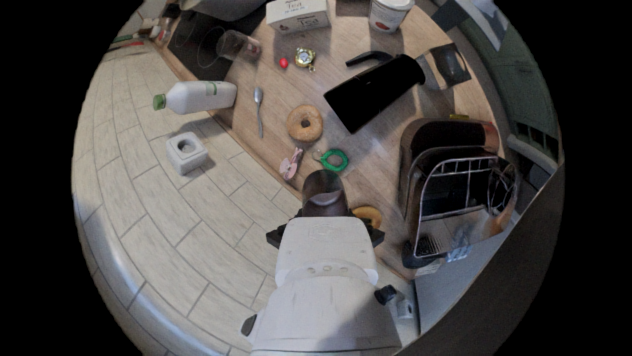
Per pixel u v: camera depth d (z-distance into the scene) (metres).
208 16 0.197
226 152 0.329
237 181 0.306
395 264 0.501
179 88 0.170
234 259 0.200
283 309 0.055
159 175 0.167
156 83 0.218
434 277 0.461
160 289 0.079
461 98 0.213
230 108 0.357
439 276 0.442
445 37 0.151
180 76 0.319
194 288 0.122
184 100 0.189
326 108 0.313
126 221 0.081
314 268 0.095
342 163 0.353
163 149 0.193
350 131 0.249
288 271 0.103
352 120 0.230
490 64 0.378
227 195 0.267
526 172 0.546
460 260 0.400
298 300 0.059
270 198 0.346
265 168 0.395
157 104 0.138
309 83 0.294
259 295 0.184
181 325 0.066
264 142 0.384
